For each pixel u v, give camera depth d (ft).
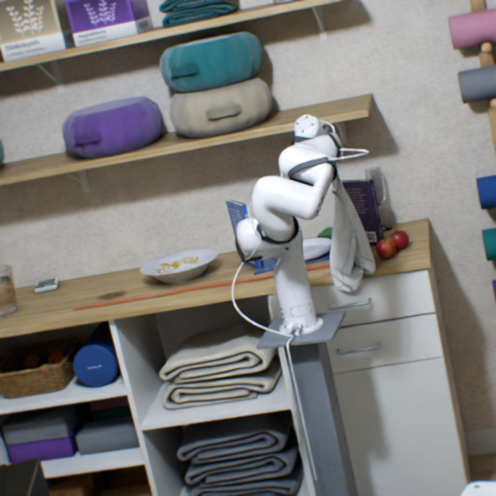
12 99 13.588
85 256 13.981
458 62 12.828
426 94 12.963
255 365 12.717
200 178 13.547
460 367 13.742
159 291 12.665
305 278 10.811
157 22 13.137
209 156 13.465
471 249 13.356
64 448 13.272
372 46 12.902
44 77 13.471
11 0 12.435
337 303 11.992
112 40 12.246
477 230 13.290
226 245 13.719
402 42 12.849
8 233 14.030
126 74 13.338
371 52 12.920
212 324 13.958
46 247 14.015
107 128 12.371
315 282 11.922
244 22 13.013
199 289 12.407
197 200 13.621
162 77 13.294
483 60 12.705
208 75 12.082
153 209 13.718
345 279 11.812
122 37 12.387
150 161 13.570
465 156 13.087
